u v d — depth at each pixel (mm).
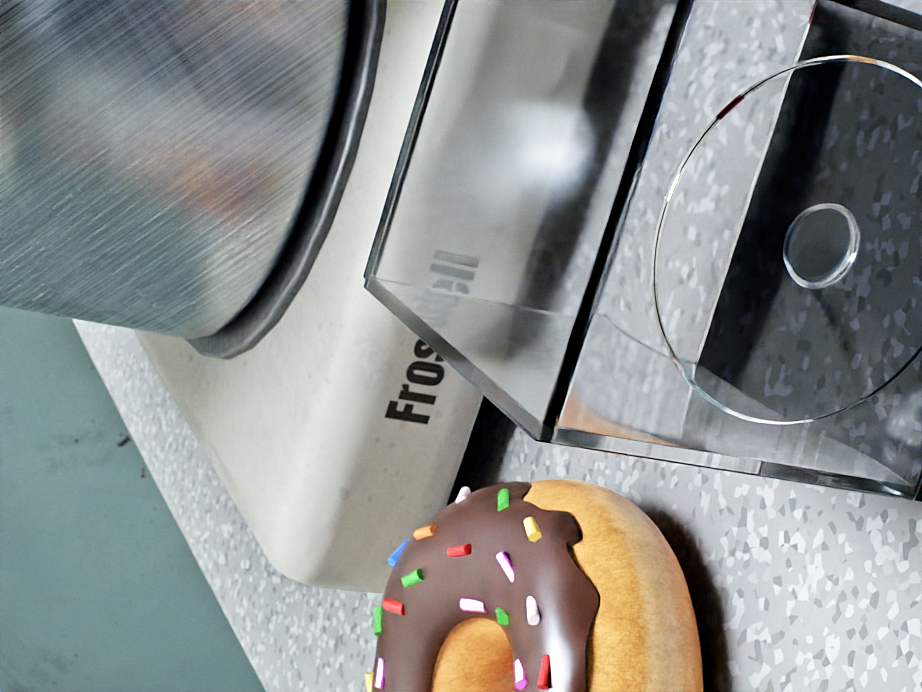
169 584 900
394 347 404
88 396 847
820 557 320
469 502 364
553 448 411
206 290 430
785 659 324
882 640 302
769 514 336
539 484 361
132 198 403
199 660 923
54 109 386
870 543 309
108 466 864
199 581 906
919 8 320
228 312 441
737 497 346
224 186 408
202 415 477
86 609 888
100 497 868
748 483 343
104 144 394
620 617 329
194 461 628
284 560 420
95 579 884
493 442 437
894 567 302
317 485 413
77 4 382
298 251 426
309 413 413
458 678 375
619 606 331
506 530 349
